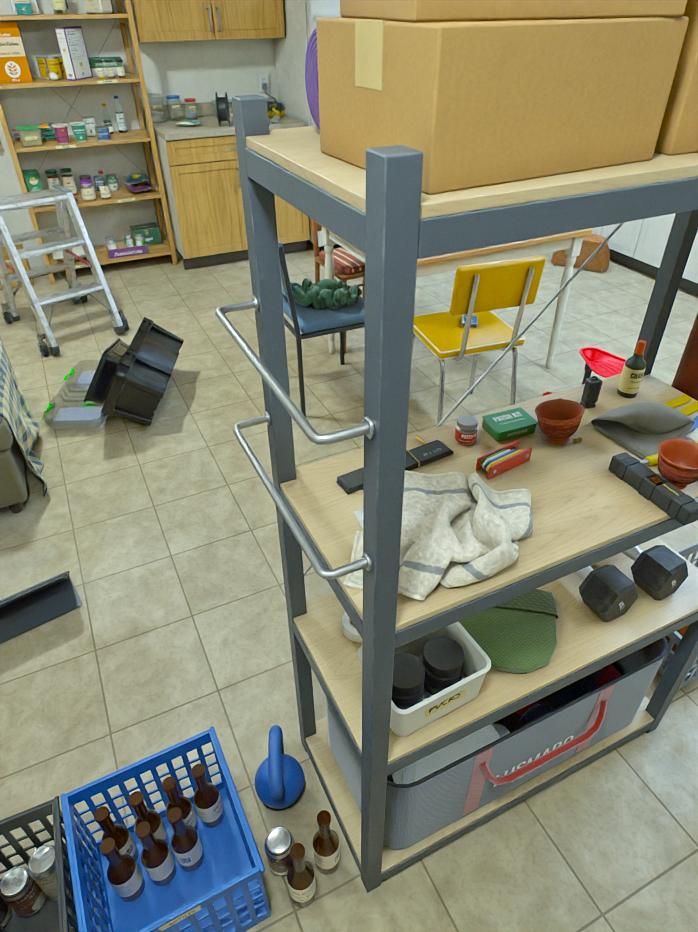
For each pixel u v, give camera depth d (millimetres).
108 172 4485
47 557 2241
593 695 1387
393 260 524
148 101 4021
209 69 4408
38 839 1348
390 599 799
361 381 3244
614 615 1292
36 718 1741
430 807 1325
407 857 1393
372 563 753
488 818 1487
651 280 4355
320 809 1542
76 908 1148
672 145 647
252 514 2419
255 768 1625
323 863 1385
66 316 3925
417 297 4137
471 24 470
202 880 1417
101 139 4056
